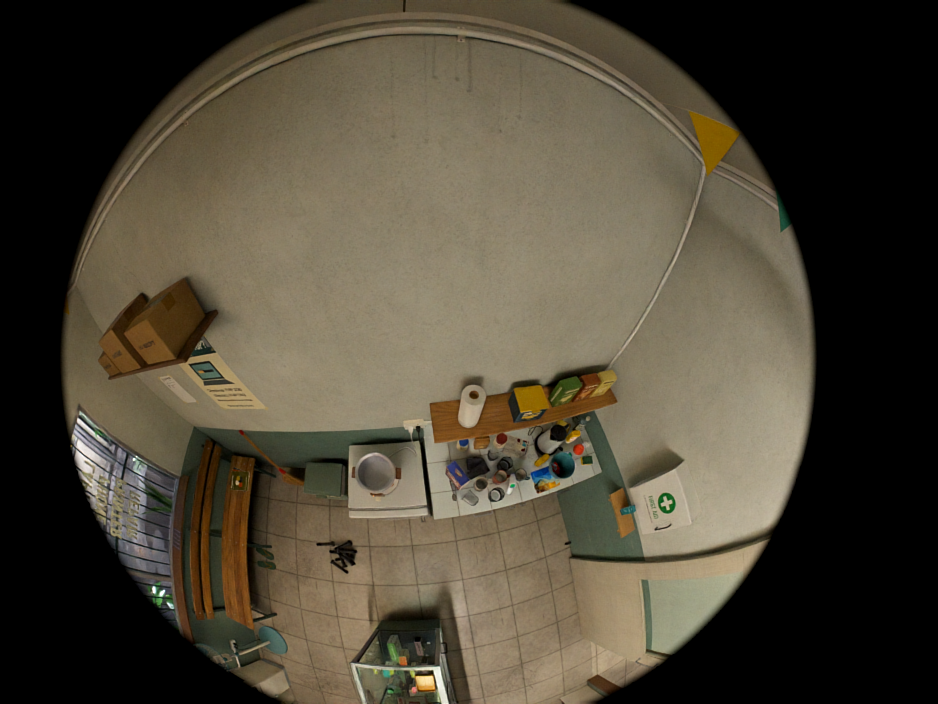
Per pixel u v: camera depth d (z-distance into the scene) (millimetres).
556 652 586
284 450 1542
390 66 182
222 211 324
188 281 415
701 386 525
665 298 703
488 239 549
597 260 611
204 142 156
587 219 499
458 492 1216
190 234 317
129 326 245
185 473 900
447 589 1257
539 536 1540
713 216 295
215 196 284
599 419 1295
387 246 531
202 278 433
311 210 415
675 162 265
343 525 1628
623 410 1065
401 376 948
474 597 1190
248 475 1443
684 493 462
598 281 680
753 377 243
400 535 1611
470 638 877
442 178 415
